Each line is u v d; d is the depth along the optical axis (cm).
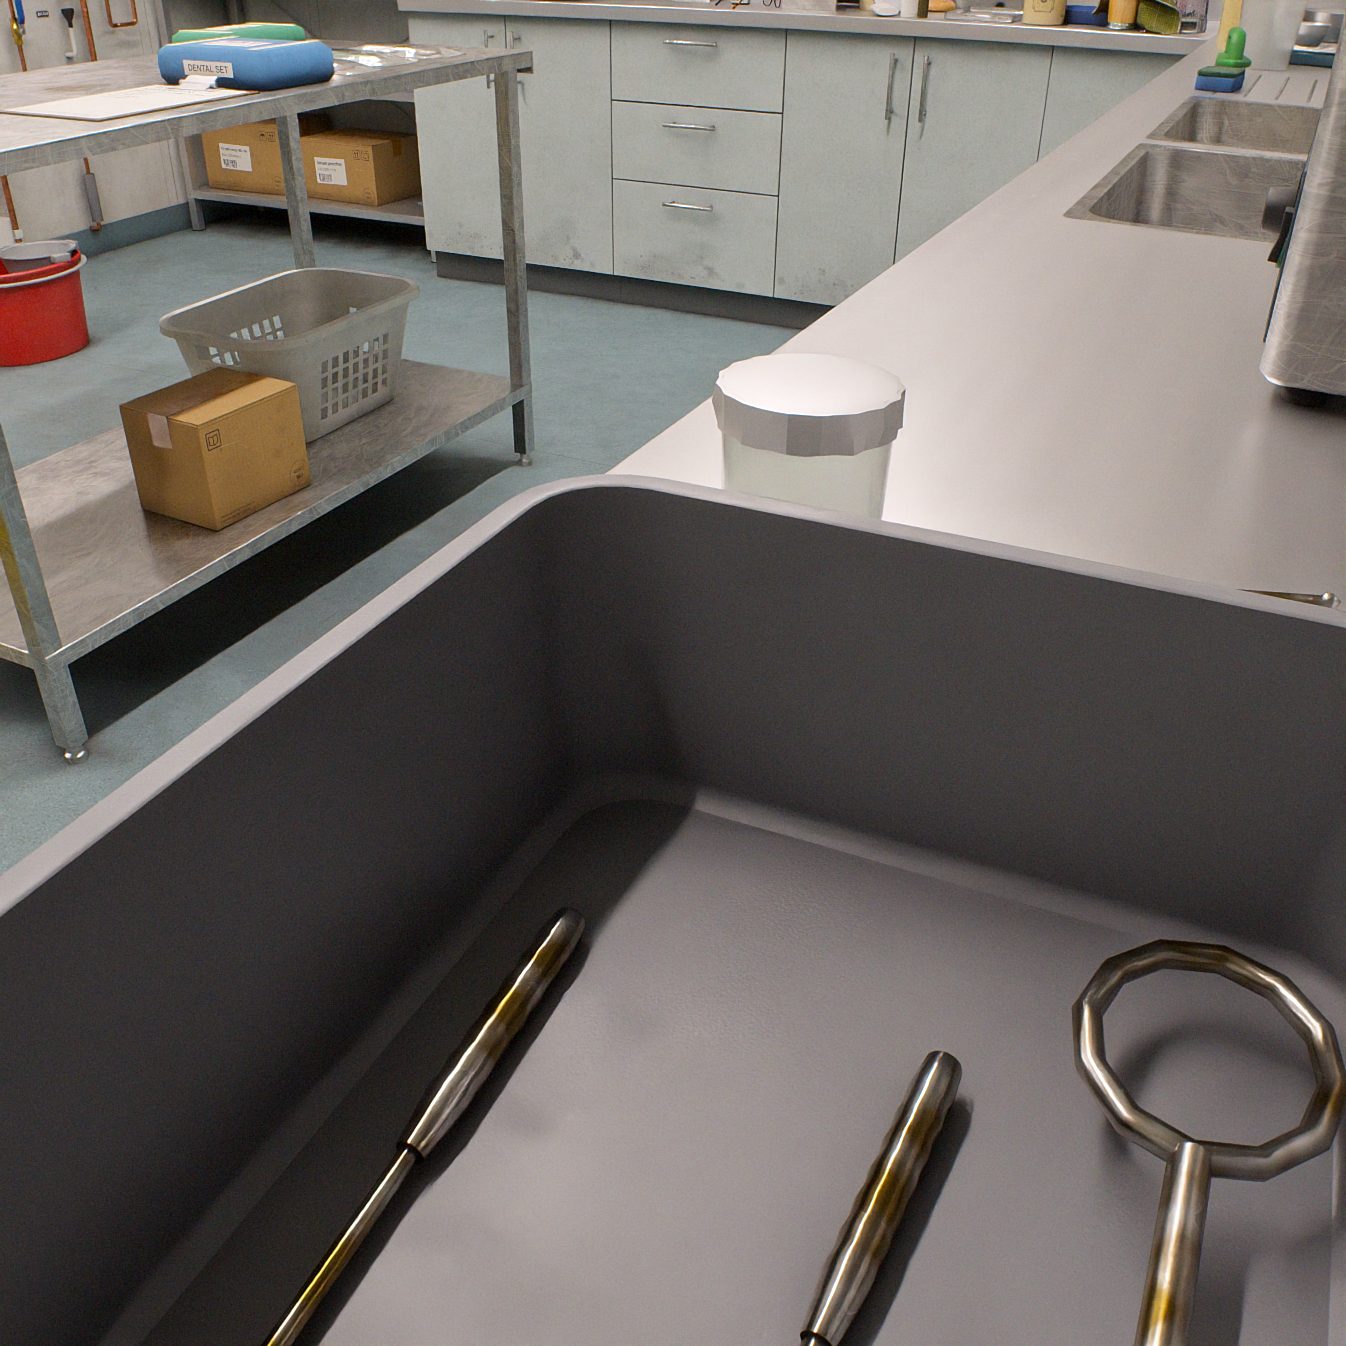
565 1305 27.6
